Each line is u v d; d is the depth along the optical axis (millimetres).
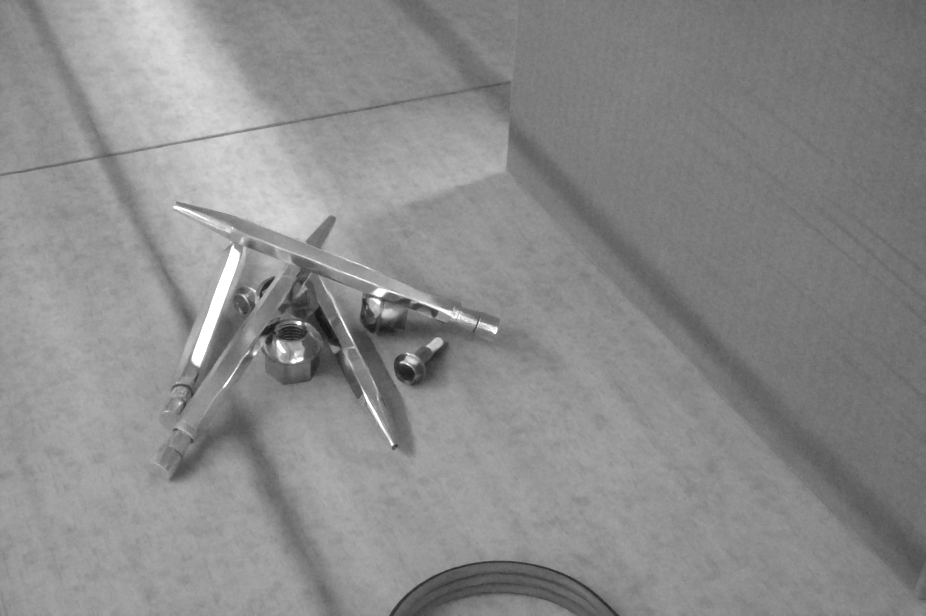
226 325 604
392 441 541
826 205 488
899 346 472
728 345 563
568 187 650
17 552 501
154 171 696
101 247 645
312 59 791
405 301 580
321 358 589
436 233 663
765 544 516
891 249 464
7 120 729
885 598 498
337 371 583
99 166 698
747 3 500
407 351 595
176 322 605
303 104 752
